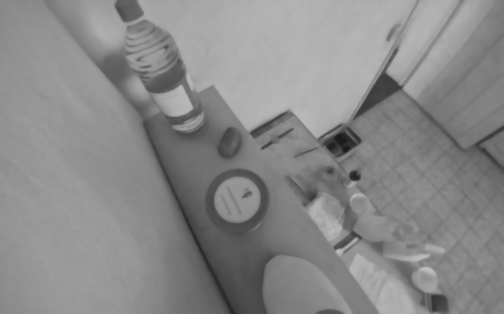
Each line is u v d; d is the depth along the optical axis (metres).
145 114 0.615
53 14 0.300
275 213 0.418
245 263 0.381
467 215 1.585
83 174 0.176
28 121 0.139
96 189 0.183
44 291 0.088
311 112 1.302
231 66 0.659
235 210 0.312
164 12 0.429
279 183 0.445
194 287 0.268
